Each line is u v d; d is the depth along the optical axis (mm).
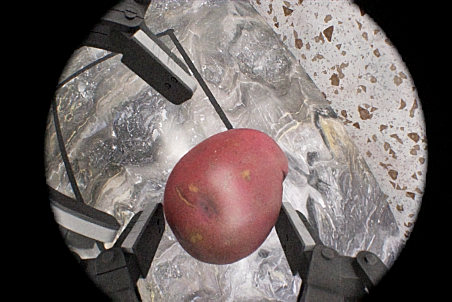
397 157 403
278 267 396
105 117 403
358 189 481
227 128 452
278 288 385
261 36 544
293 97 509
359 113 451
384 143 423
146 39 67
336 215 451
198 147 96
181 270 360
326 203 453
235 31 531
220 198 76
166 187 93
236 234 74
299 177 456
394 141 393
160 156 407
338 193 466
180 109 441
